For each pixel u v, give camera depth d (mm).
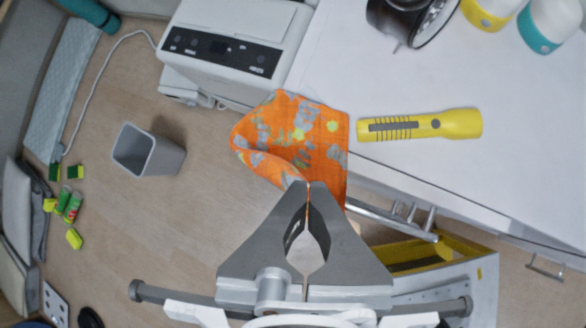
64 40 1356
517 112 287
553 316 816
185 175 1163
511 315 875
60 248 1283
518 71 290
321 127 319
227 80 595
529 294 868
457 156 299
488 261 521
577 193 259
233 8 565
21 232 1152
